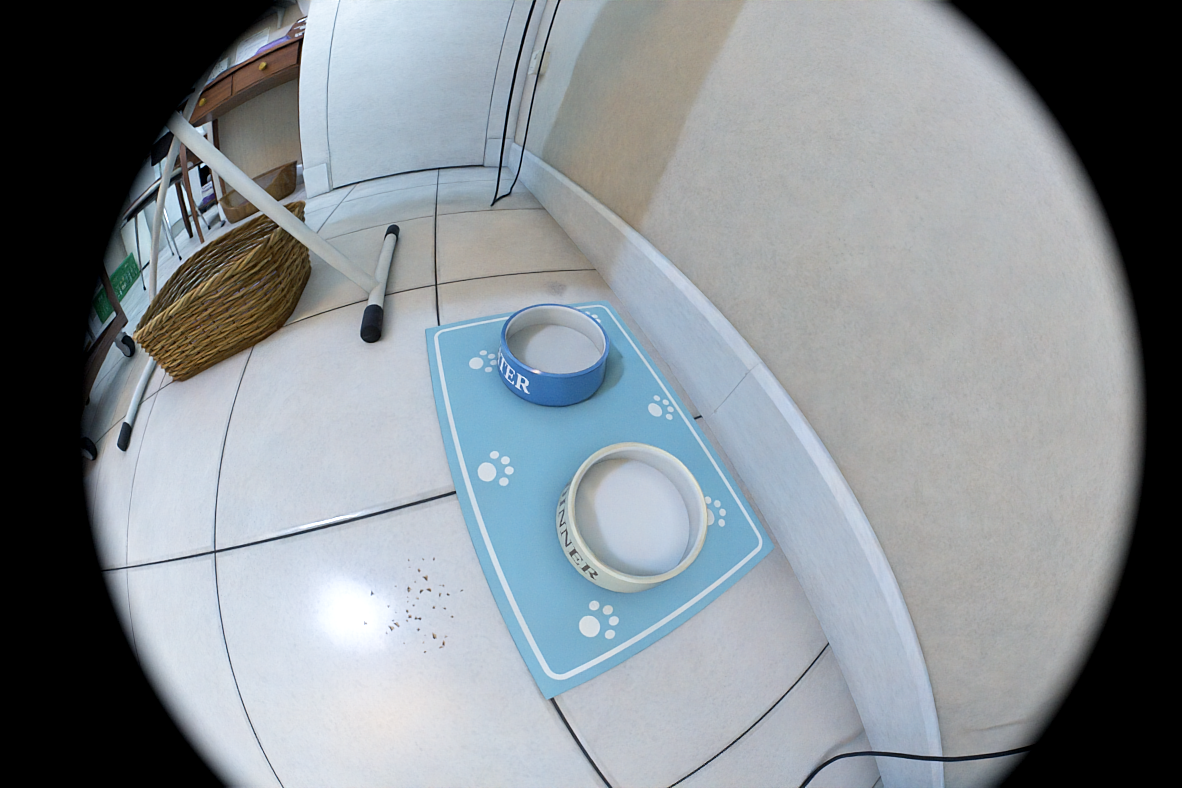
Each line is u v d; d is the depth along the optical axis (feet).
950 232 0.321
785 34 0.326
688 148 0.934
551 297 1.487
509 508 0.845
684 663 0.702
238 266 0.487
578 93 1.405
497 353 1.165
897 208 0.423
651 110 0.990
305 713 0.250
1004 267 0.217
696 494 0.876
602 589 0.780
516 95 2.274
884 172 0.403
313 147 1.379
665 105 0.912
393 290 1.245
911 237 0.425
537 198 2.383
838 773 0.397
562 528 0.788
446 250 1.550
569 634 0.683
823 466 0.817
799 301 0.803
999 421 0.316
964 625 0.335
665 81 0.835
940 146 0.219
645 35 0.736
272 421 0.694
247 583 0.375
